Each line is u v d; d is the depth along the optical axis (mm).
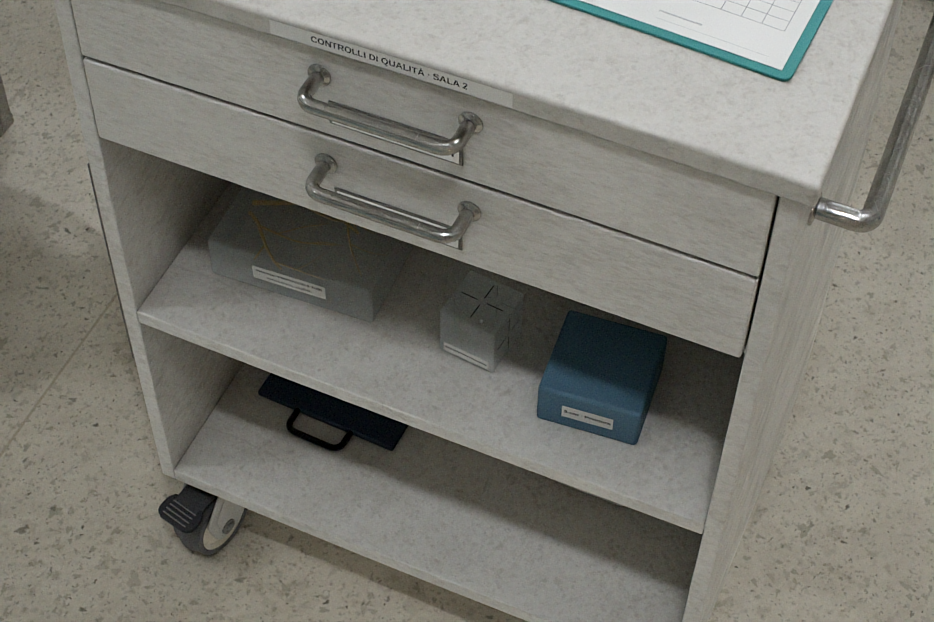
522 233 1290
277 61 1263
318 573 1946
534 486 1844
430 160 1273
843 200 1574
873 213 1221
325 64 1243
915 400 2115
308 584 1936
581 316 1569
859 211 1222
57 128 2415
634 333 1556
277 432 1886
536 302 1644
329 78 1249
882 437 2078
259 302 1640
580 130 1169
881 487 2029
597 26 1211
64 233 2283
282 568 1950
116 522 1986
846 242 2288
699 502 1497
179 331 1623
